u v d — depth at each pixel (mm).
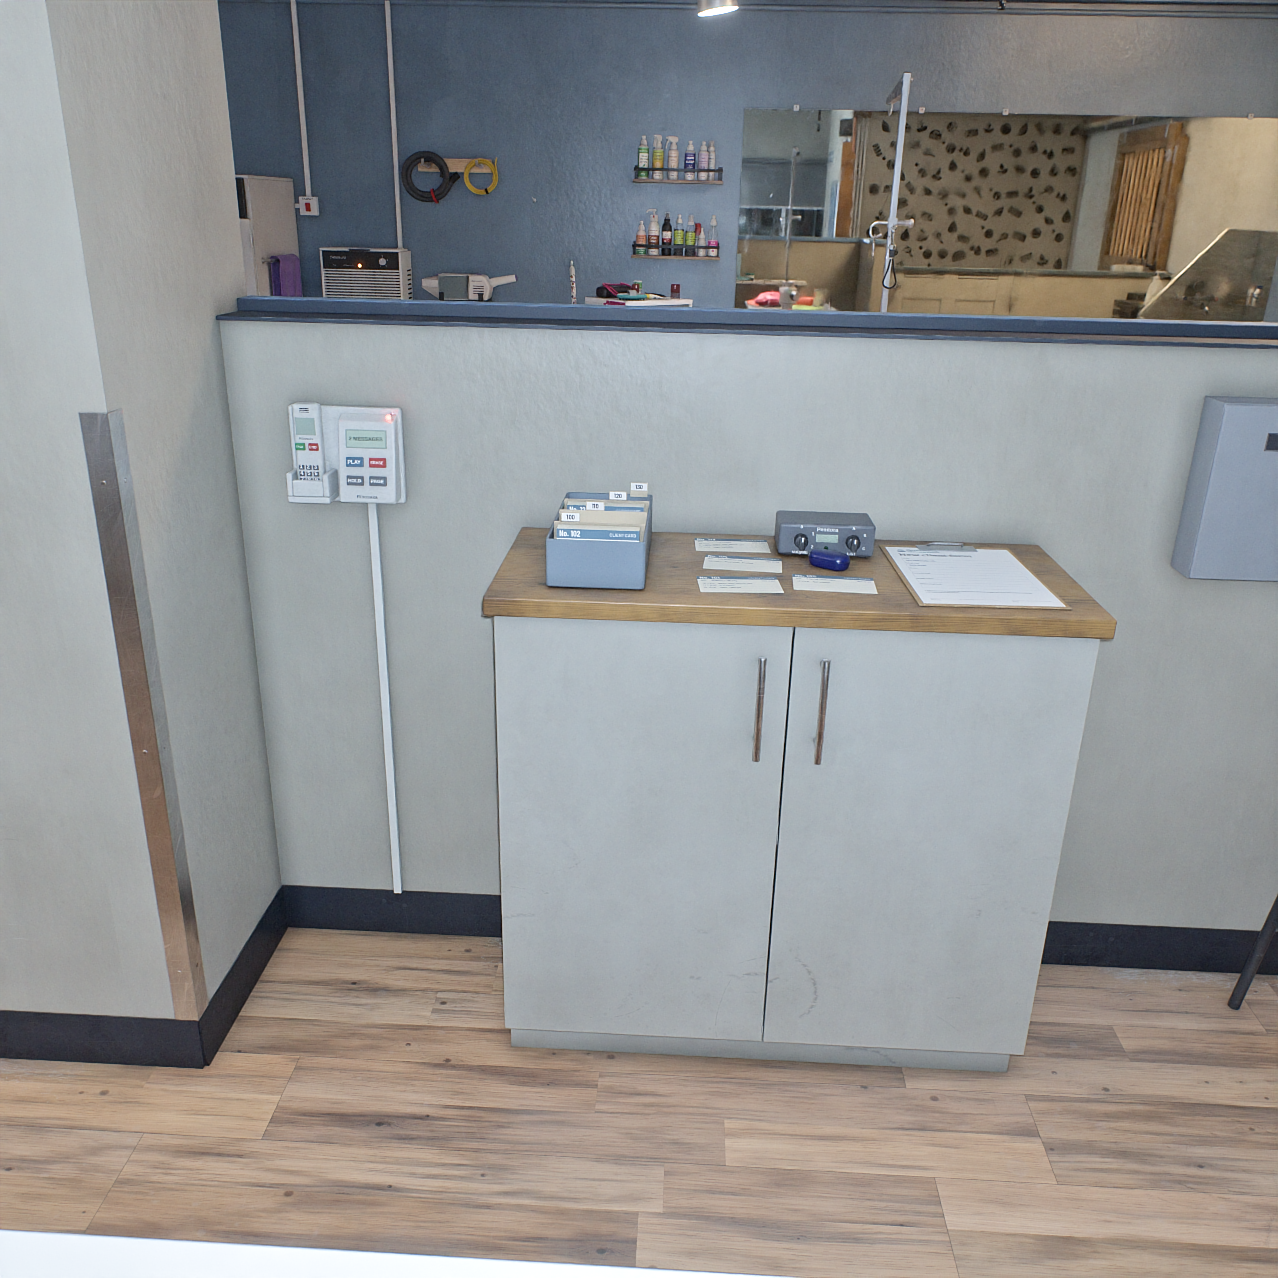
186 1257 591
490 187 5388
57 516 1598
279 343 1904
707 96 5228
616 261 5514
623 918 1831
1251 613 1991
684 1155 1790
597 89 5240
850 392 1886
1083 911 2232
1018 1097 1925
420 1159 1771
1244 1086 1961
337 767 2198
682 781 1734
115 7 1521
